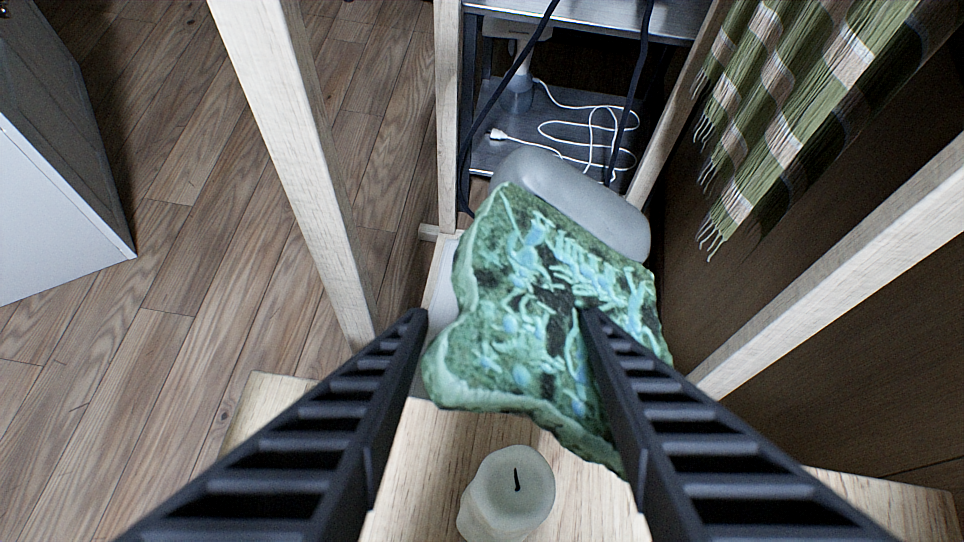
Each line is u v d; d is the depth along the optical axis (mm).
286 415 99
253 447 91
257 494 82
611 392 113
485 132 1415
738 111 603
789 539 68
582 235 190
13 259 1202
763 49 586
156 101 1632
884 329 554
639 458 90
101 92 1637
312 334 1303
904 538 403
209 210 1456
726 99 658
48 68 1365
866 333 580
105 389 1211
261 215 1458
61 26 1765
